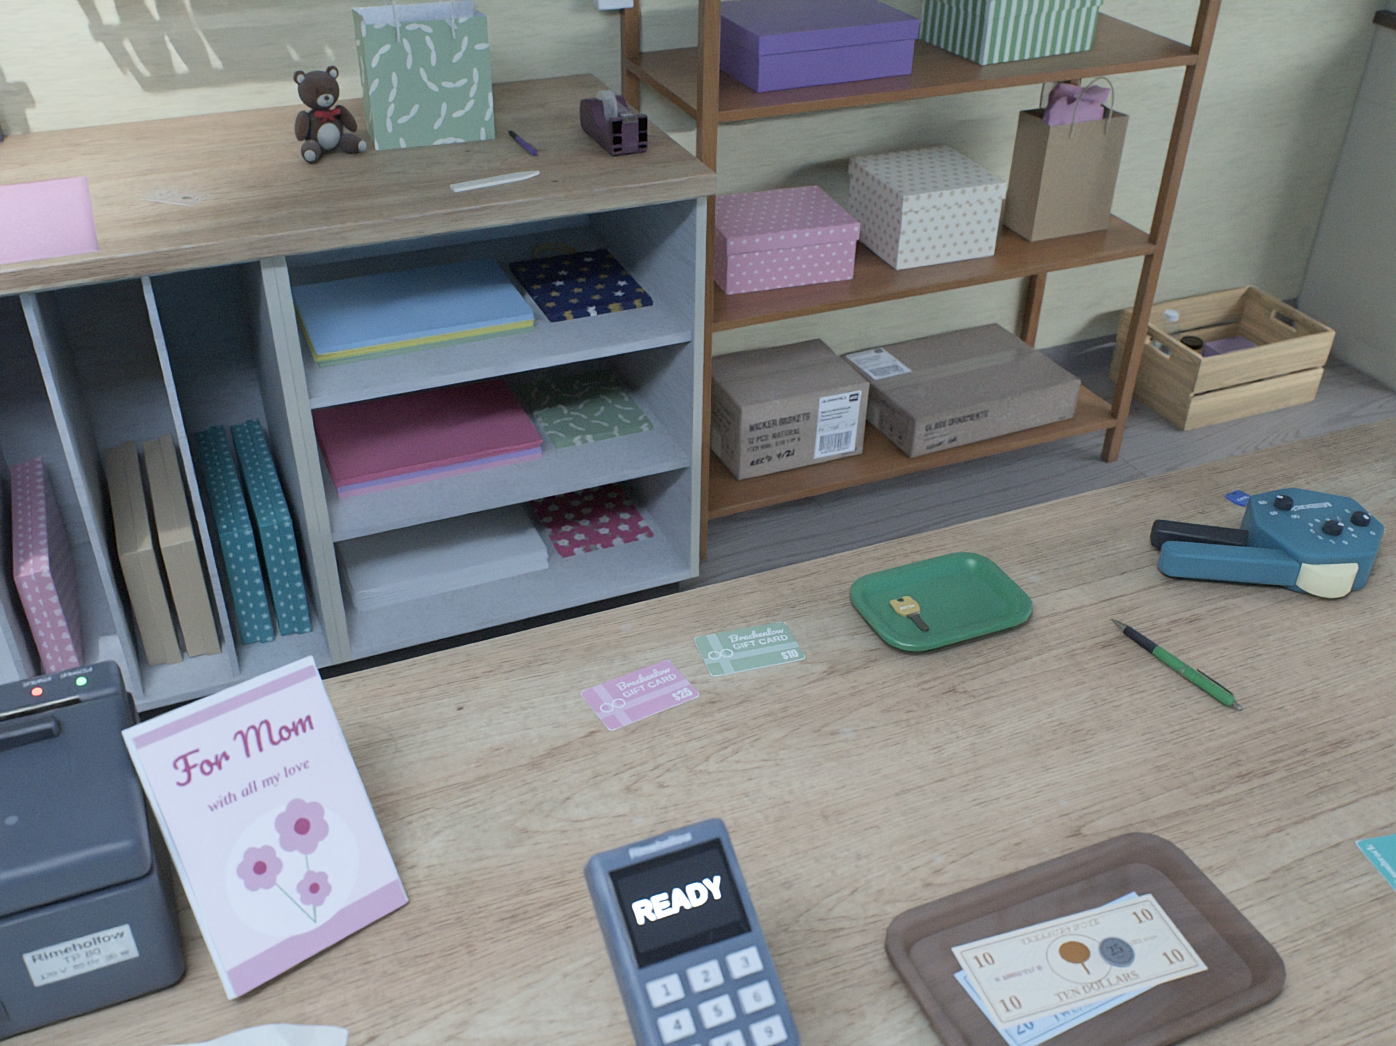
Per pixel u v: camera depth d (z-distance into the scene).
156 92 2.324
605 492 2.846
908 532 2.951
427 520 2.351
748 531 2.946
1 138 2.230
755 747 1.074
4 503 2.392
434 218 2.009
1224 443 3.286
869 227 2.834
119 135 2.268
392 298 2.363
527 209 2.060
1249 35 3.200
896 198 2.694
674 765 1.056
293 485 2.349
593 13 2.552
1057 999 0.877
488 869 0.967
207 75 2.342
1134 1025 0.863
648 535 2.726
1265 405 3.400
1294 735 1.094
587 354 2.300
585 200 2.090
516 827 1.000
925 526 2.971
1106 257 2.853
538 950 0.909
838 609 1.223
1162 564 1.256
